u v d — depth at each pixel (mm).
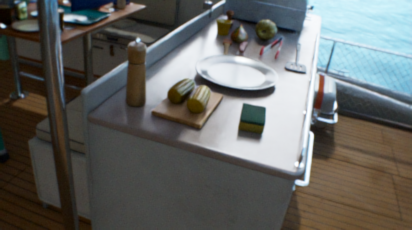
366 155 2489
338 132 2739
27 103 2584
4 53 3162
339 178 2220
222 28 1538
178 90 906
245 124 867
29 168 1969
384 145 2639
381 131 2834
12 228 1592
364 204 2026
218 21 1574
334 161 2380
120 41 2735
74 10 772
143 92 910
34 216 1674
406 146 2664
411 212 2002
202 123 866
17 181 1866
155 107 903
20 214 1672
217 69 1191
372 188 2165
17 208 1702
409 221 1934
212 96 993
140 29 2900
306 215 1900
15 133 2242
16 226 1606
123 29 2856
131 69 871
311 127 2753
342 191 2110
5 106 2512
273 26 1520
